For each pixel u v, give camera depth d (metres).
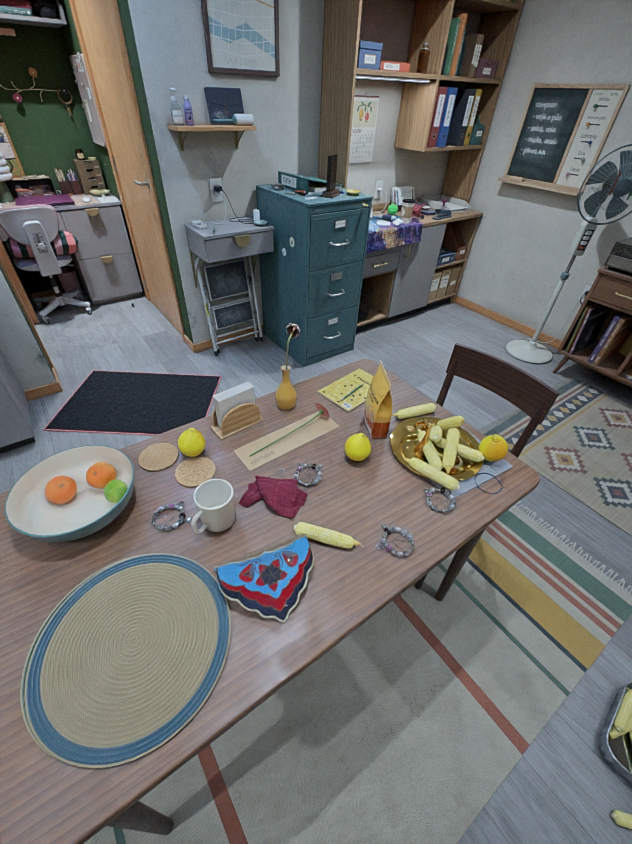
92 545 0.795
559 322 2.937
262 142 2.270
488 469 0.988
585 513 1.812
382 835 1.002
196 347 2.776
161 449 1.002
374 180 2.862
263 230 2.266
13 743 0.554
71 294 3.278
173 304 2.835
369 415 1.043
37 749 0.550
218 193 2.250
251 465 0.977
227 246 2.198
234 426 1.047
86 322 3.103
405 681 1.267
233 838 0.990
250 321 2.933
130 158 2.422
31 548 0.786
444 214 2.905
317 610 0.709
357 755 1.121
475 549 1.645
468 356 1.382
